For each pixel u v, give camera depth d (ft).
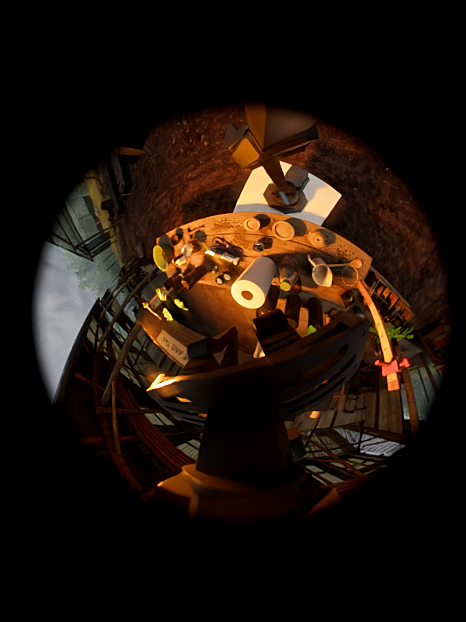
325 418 4.375
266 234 1.276
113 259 11.737
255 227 1.158
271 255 1.519
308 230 0.934
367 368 4.467
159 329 1.813
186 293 7.423
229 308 6.613
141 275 8.193
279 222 0.939
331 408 4.821
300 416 5.669
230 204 2.192
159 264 2.321
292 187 0.405
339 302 1.442
